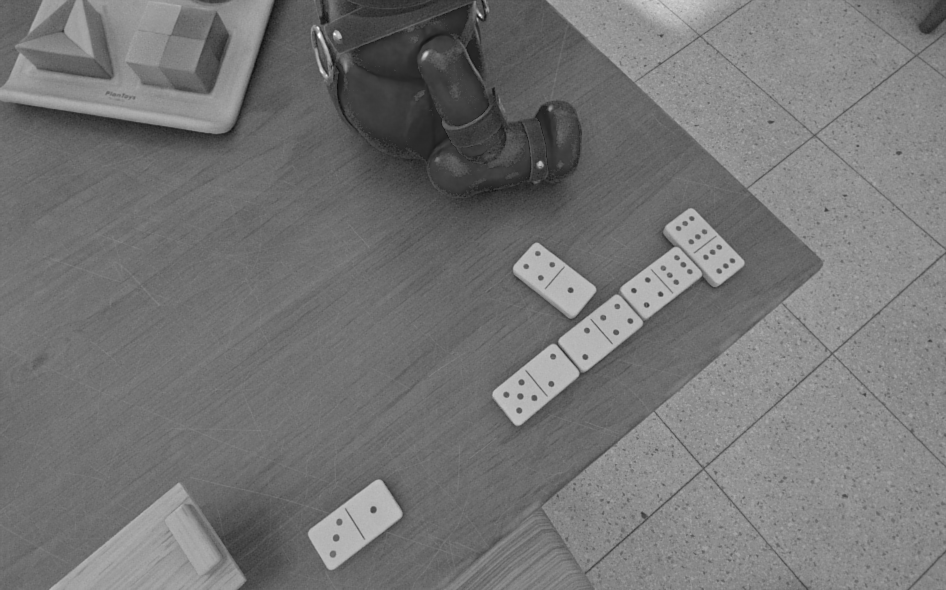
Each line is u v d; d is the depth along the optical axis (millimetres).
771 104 1282
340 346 362
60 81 426
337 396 352
